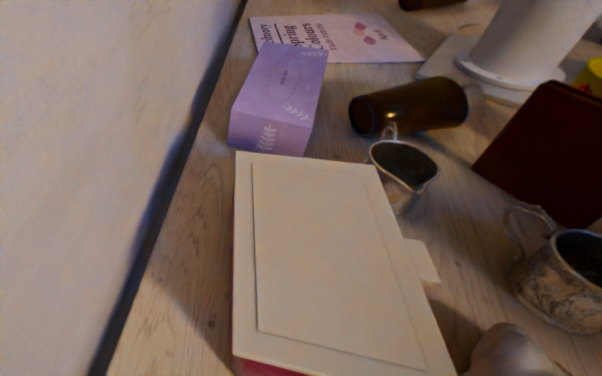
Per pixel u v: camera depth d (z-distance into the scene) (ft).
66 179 0.707
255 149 1.568
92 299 0.974
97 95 0.769
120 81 0.875
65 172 0.698
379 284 0.817
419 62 1.967
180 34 1.342
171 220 1.359
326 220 0.960
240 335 0.772
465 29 2.190
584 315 0.890
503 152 1.257
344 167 1.099
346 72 1.982
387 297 0.794
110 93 0.832
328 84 1.915
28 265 0.633
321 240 0.917
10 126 0.517
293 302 0.809
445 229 1.204
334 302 0.799
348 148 1.540
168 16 1.154
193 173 1.532
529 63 1.613
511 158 1.239
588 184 1.073
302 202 1.014
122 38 0.839
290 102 1.488
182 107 1.618
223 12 2.257
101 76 0.770
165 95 1.300
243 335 0.772
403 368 0.695
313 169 1.107
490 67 1.725
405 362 0.699
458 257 1.127
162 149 1.409
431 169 1.196
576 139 1.067
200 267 1.200
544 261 0.944
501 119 1.568
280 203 1.020
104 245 0.984
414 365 0.693
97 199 0.876
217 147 1.639
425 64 1.899
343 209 0.981
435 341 0.723
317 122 1.692
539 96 1.120
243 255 0.914
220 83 2.043
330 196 1.018
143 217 1.326
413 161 1.268
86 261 0.883
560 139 1.101
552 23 1.494
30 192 0.597
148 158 1.241
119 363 1.008
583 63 1.752
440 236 1.187
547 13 1.488
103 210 0.928
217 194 1.430
